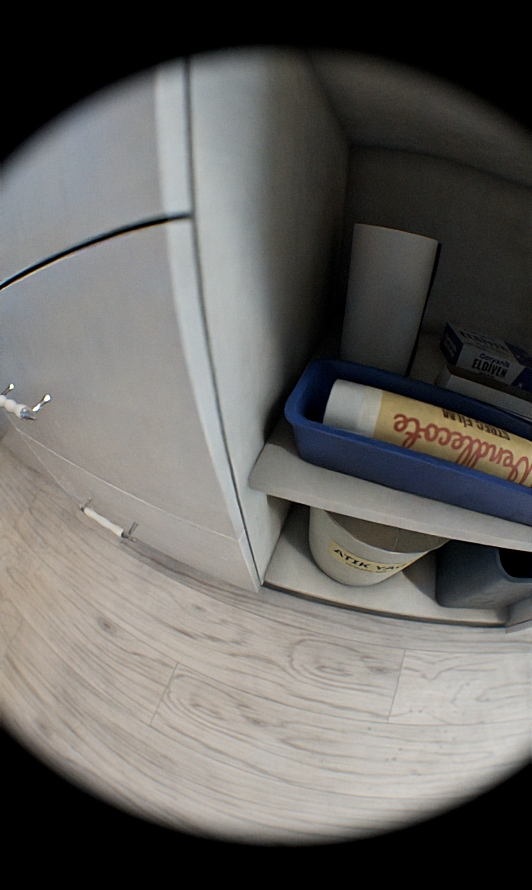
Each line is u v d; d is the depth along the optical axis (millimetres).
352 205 397
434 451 219
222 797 217
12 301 129
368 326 310
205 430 163
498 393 305
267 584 552
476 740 259
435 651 447
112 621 481
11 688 265
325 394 324
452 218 341
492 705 311
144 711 339
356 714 364
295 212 187
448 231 364
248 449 245
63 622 445
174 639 478
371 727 338
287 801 218
